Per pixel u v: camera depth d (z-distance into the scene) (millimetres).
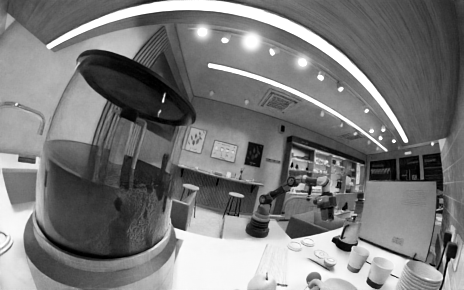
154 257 81
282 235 657
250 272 234
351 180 3561
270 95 2568
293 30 109
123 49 641
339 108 2094
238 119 3394
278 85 2129
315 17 82
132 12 86
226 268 245
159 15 110
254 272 234
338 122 2629
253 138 3335
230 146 3191
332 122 2756
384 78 92
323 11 70
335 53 111
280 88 2261
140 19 109
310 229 976
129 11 82
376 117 1623
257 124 3443
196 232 1535
